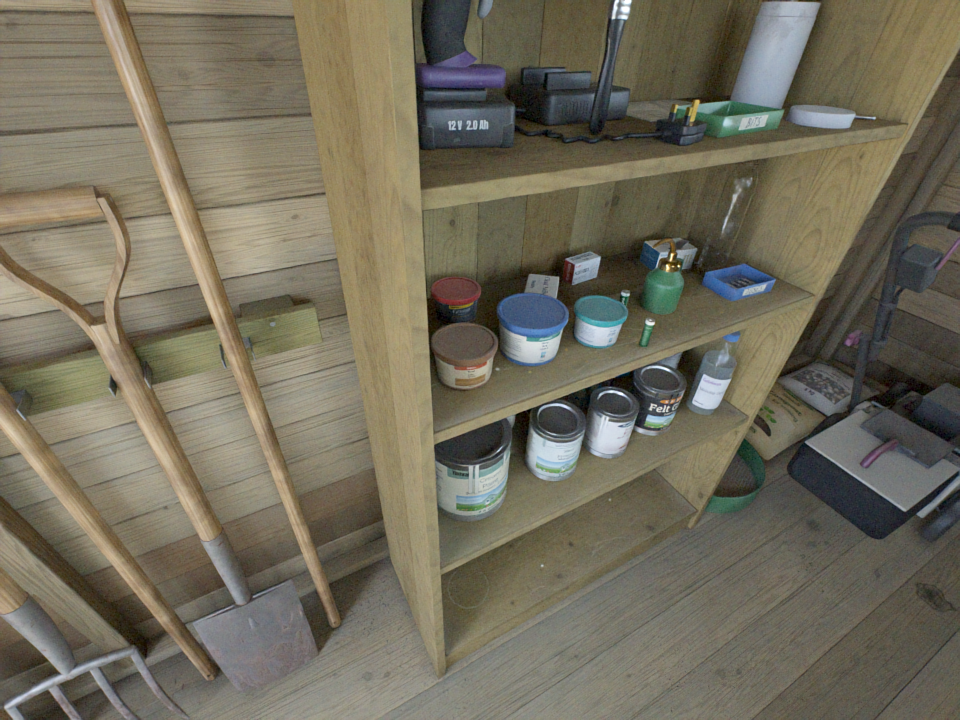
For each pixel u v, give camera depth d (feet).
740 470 5.125
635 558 4.262
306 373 2.884
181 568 3.277
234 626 2.991
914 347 5.809
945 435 4.558
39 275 1.967
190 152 1.982
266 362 2.706
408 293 1.427
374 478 3.741
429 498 2.090
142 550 3.027
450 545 2.658
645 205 3.212
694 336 2.503
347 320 2.811
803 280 2.958
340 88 1.470
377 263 1.662
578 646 3.656
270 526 3.473
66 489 2.179
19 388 1.980
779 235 3.014
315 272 2.545
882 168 2.452
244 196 2.173
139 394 2.107
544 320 2.160
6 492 2.401
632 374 3.969
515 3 2.088
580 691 3.414
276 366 2.752
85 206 1.721
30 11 1.570
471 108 1.584
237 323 2.289
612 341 2.377
